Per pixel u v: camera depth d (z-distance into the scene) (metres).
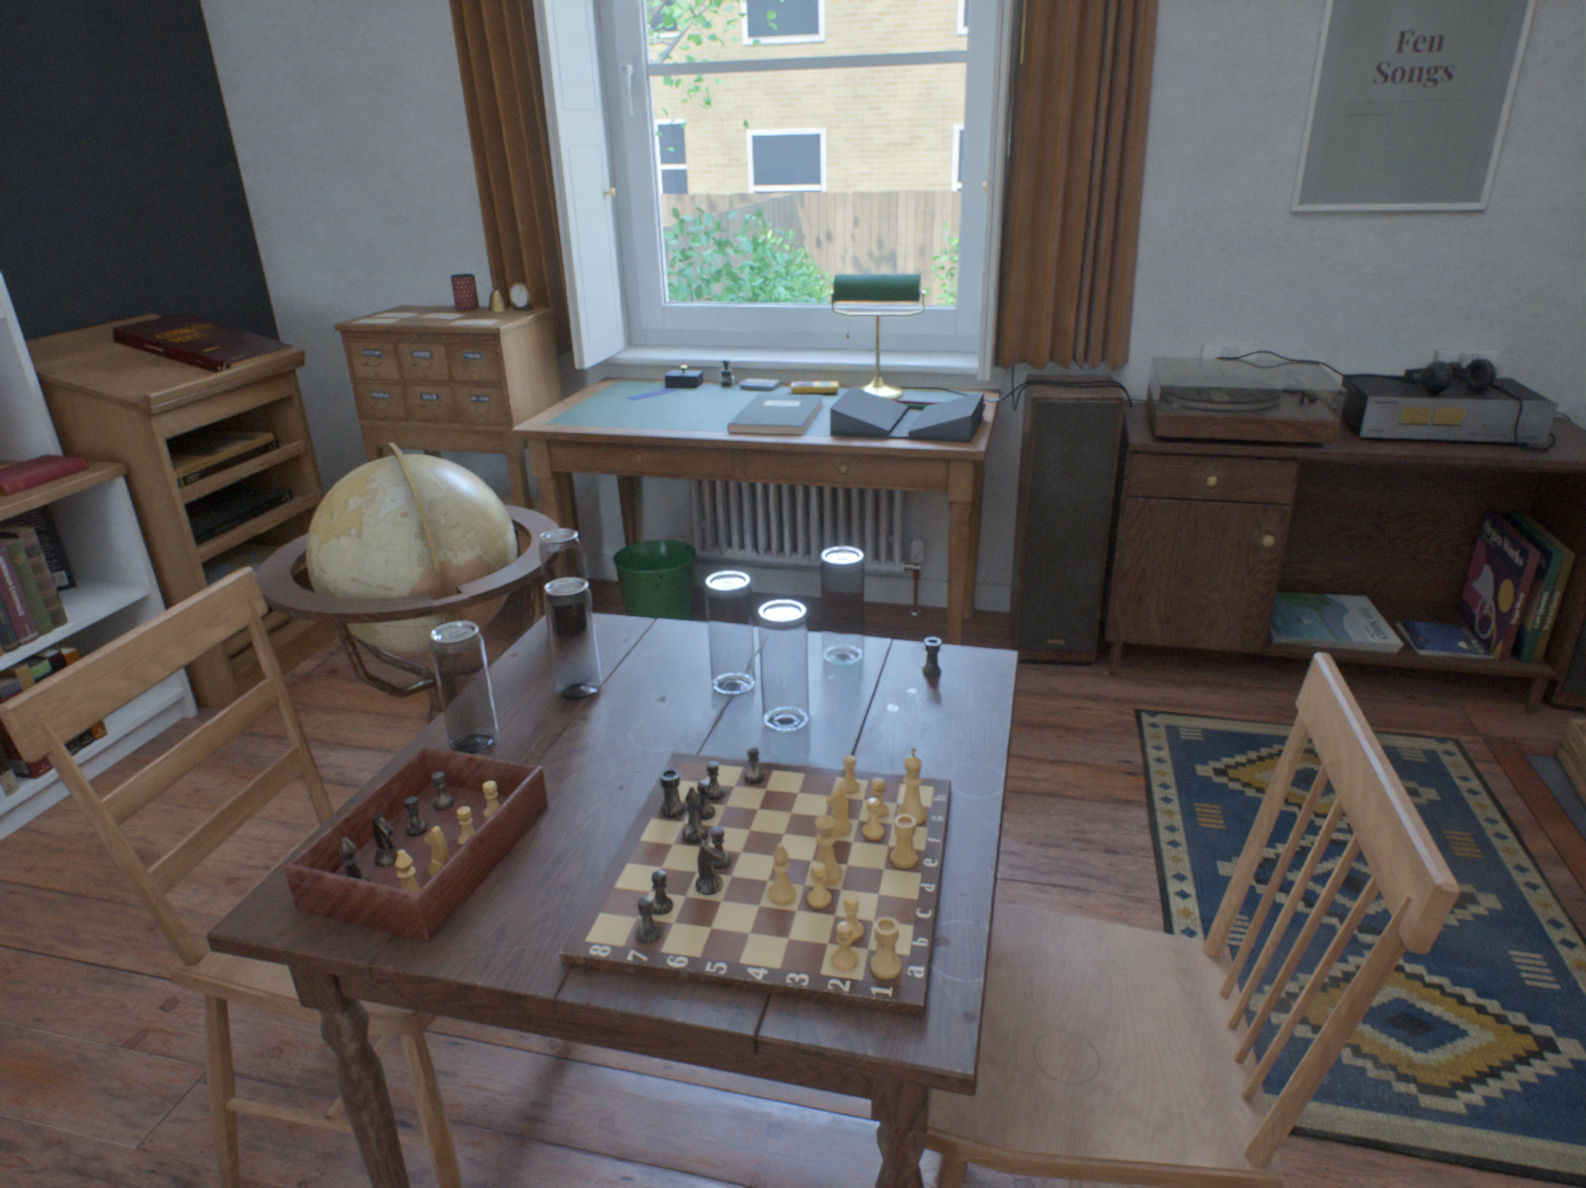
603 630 1.679
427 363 2.938
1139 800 2.432
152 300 3.121
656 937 1.013
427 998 1.097
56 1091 1.762
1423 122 2.556
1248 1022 1.822
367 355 2.973
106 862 2.323
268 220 3.464
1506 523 2.770
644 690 1.496
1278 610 2.981
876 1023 0.930
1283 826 2.319
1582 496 2.592
